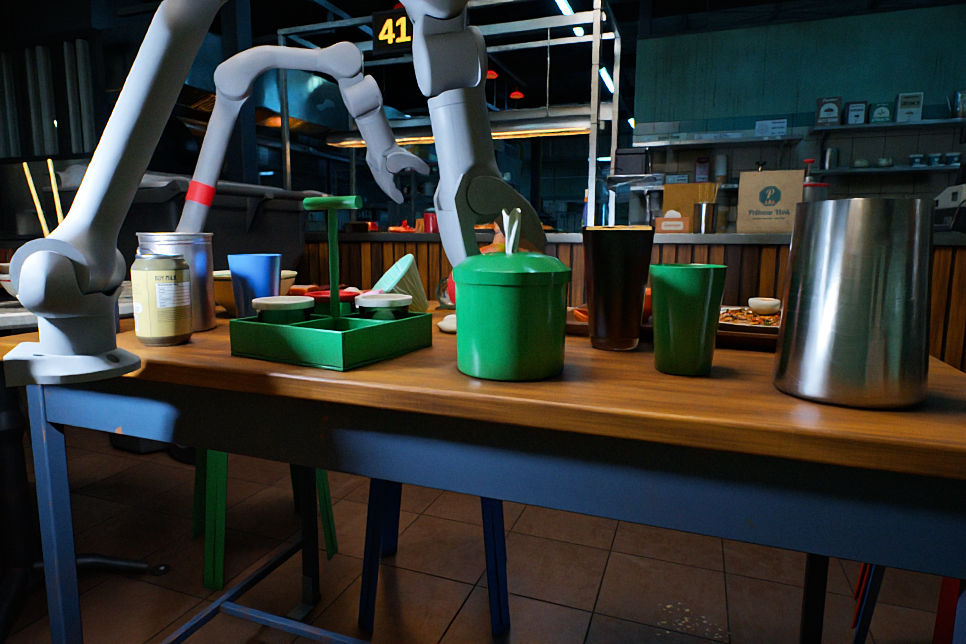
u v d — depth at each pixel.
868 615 1.254
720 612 1.408
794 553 1.671
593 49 2.475
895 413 0.474
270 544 1.713
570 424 0.499
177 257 0.745
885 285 0.468
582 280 2.585
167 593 1.478
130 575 1.556
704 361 0.595
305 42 3.194
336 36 8.014
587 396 0.521
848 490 0.464
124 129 0.568
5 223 4.856
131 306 1.214
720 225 4.470
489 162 0.658
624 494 0.530
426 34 0.620
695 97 4.640
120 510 1.921
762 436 0.445
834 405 0.496
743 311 0.847
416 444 0.603
